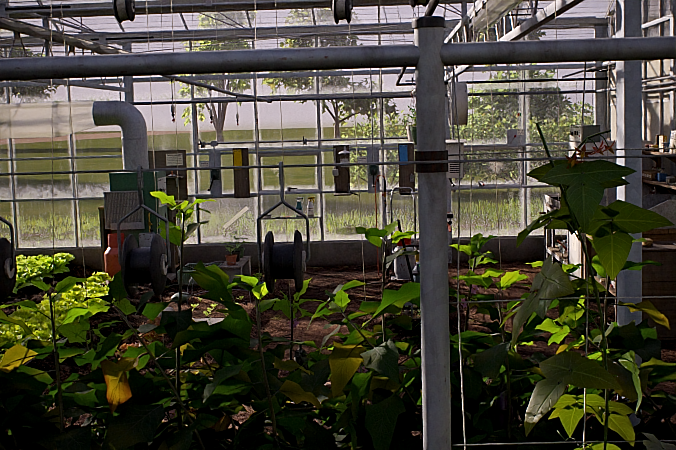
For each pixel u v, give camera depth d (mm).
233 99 12861
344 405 2931
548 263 1126
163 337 8227
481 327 8948
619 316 3424
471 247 3248
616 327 2701
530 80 12622
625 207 1203
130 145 11954
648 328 2911
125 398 2593
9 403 3198
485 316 9434
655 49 1129
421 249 1166
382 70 12811
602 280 9550
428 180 1150
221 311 2612
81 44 10299
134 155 11965
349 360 2825
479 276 2652
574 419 1241
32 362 7483
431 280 1162
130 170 1153
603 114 12743
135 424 2592
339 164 1143
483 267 12546
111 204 11909
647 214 1197
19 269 11398
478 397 3154
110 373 2620
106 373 2618
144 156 12030
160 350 3054
